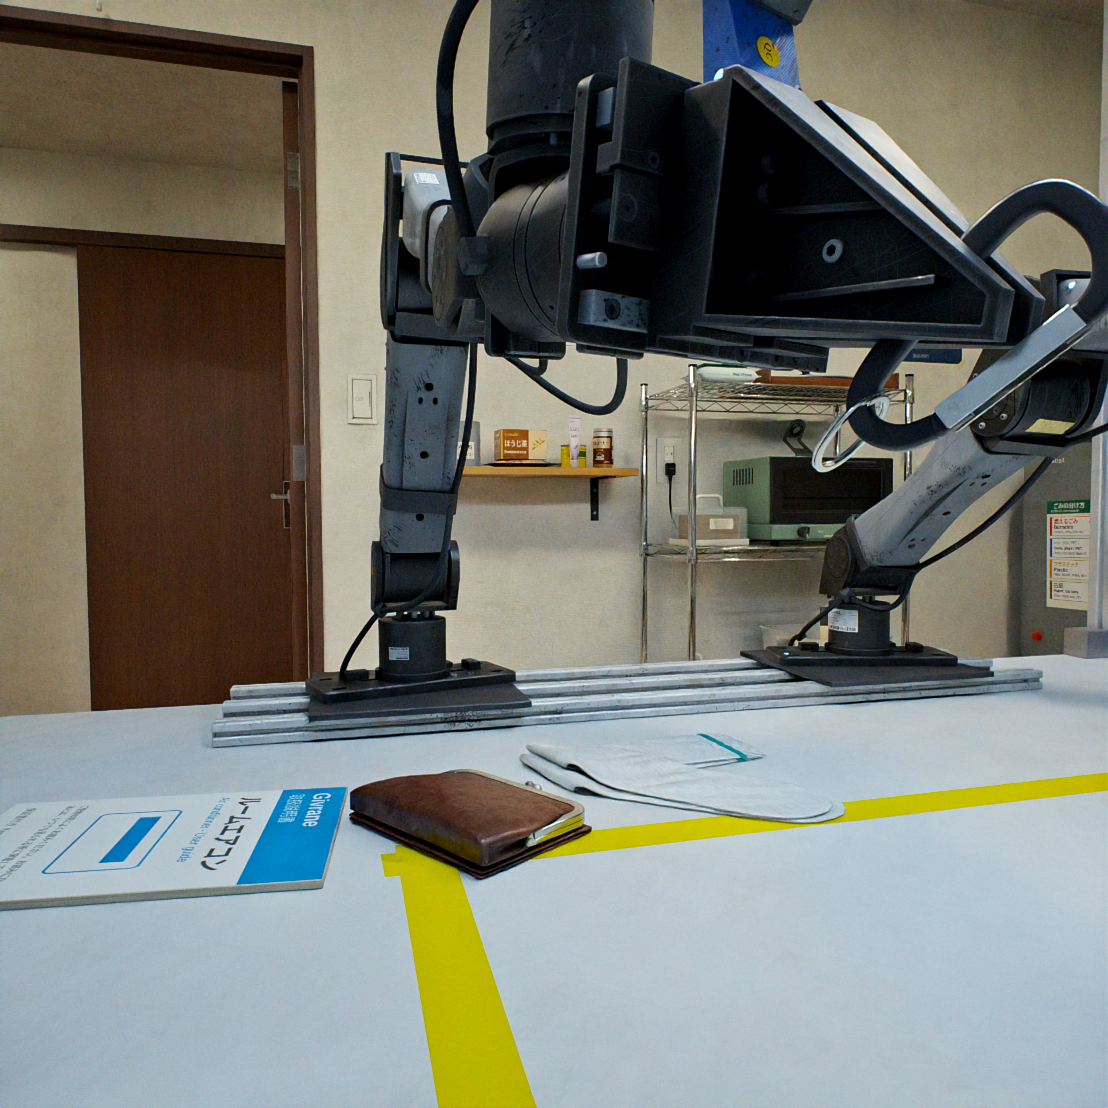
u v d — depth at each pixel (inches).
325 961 14.22
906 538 32.31
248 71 80.34
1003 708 32.11
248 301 142.02
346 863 18.19
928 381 97.28
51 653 138.37
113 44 74.96
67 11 72.73
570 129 11.65
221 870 17.38
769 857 18.41
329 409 79.98
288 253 82.67
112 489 137.91
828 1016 12.62
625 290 9.92
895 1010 12.76
